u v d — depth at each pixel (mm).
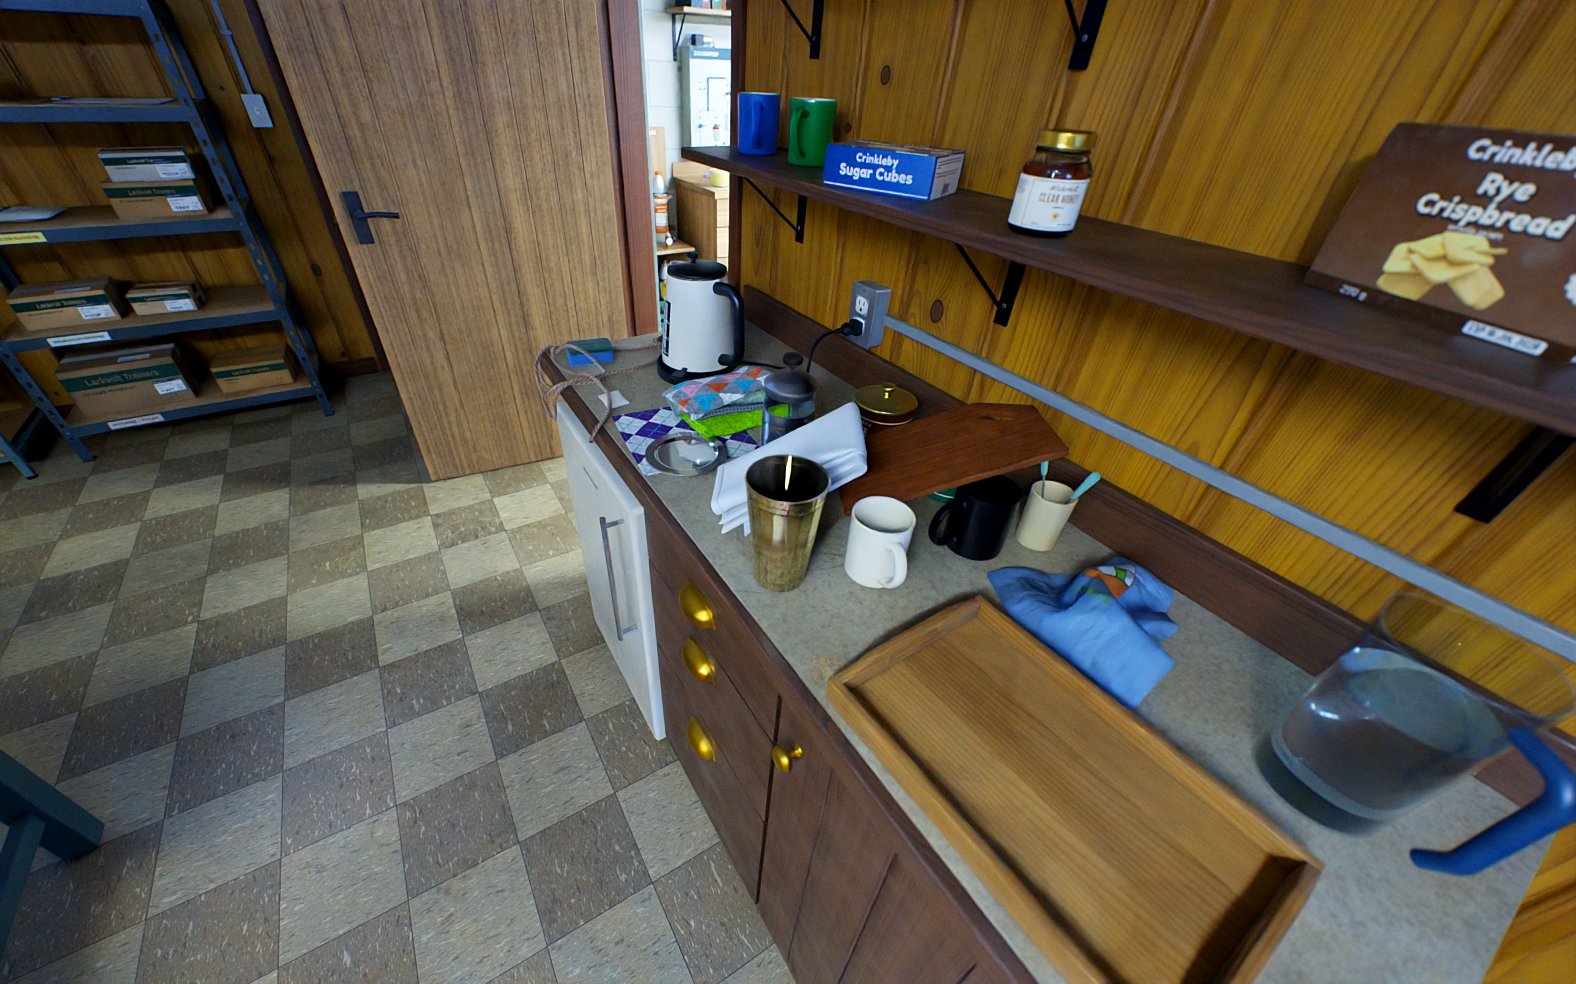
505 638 1795
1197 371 703
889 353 1148
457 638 1789
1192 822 529
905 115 952
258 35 2338
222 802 1381
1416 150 452
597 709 1613
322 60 1601
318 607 1866
